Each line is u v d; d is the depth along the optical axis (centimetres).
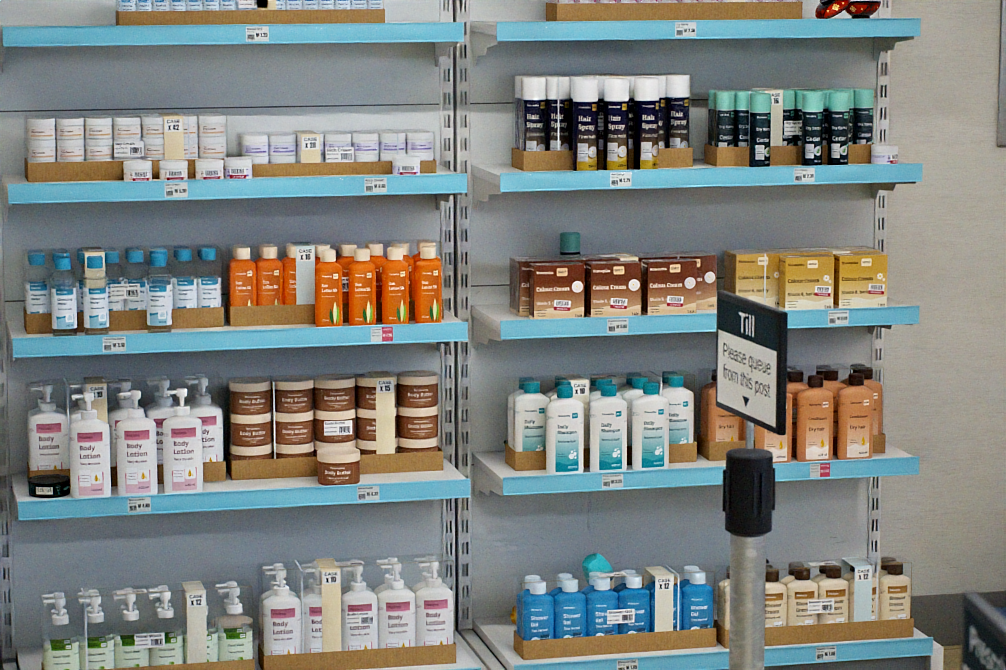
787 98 561.3
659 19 549.1
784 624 560.9
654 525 589.2
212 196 526.7
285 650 538.8
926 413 606.0
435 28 535.1
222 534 566.7
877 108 586.2
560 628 551.1
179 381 559.6
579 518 584.9
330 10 535.2
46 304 531.5
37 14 541.4
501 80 566.0
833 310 561.0
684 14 550.3
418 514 576.2
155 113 550.0
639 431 555.0
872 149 563.5
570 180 543.3
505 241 571.5
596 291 549.5
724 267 572.0
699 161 572.6
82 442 527.6
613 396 553.0
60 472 538.7
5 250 547.1
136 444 529.9
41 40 517.3
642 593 554.0
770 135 554.6
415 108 562.5
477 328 568.7
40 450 537.4
